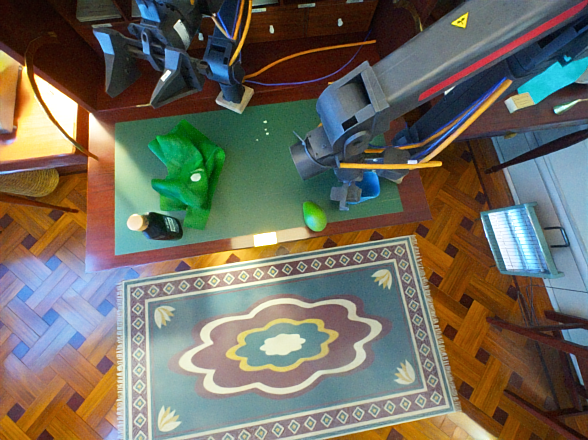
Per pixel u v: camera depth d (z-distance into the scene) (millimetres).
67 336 1143
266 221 526
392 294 1216
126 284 1194
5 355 1119
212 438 1063
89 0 523
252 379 1117
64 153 628
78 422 1069
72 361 1121
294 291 1207
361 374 1133
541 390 1144
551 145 1024
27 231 1245
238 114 581
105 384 1104
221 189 539
